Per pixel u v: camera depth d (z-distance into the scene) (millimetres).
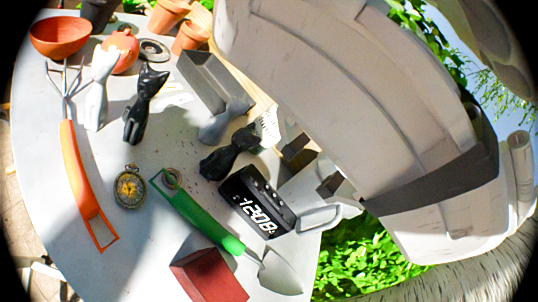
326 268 843
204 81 314
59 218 51
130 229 127
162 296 110
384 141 50
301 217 333
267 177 403
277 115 99
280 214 267
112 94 160
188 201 187
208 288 122
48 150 52
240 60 78
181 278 126
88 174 103
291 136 110
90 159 110
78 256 54
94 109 104
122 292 76
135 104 141
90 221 86
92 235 75
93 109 103
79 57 92
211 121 279
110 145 143
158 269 129
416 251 58
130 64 177
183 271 117
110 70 90
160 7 225
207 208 235
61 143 65
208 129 277
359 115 53
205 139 289
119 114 167
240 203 260
